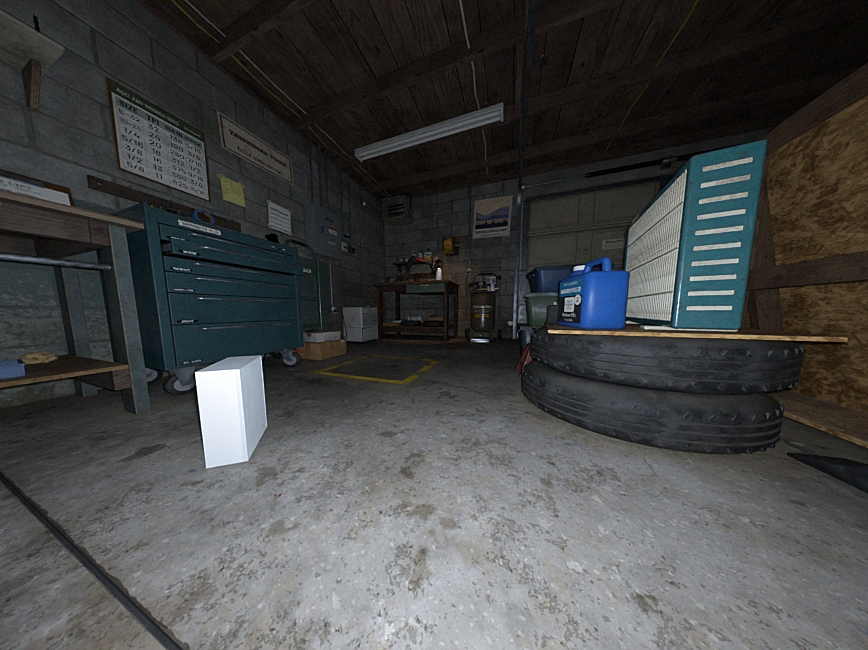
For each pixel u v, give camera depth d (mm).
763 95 1818
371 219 3177
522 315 2862
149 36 1222
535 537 372
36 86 891
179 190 1339
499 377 1257
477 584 309
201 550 355
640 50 1542
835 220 699
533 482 491
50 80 965
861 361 693
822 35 1464
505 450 603
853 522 395
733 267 524
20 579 318
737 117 2088
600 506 430
